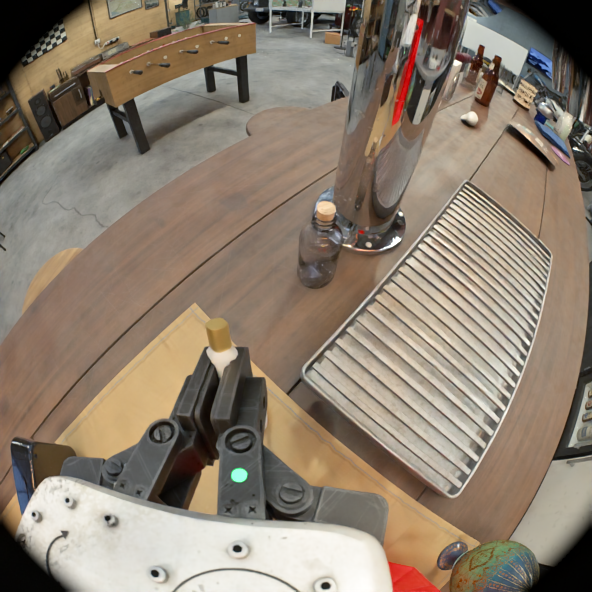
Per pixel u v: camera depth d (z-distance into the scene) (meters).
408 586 0.131
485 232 0.319
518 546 0.101
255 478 0.065
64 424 0.216
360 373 0.258
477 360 0.265
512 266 0.299
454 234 0.313
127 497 0.051
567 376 0.257
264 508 0.057
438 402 0.225
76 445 0.207
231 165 0.387
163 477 0.065
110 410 0.230
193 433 0.084
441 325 0.282
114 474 0.063
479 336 0.254
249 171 0.381
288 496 0.063
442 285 0.304
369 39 0.136
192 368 0.256
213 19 4.744
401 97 0.164
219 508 0.056
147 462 0.066
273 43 3.820
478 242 0.310
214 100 2.418
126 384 0.244
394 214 0.300
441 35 0.108
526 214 0.389
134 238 0.324
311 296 0.295
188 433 0.083
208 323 0.103
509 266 0.325
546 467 0.204
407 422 0.217
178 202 0.351
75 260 0.308
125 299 0.286
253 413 0.092
